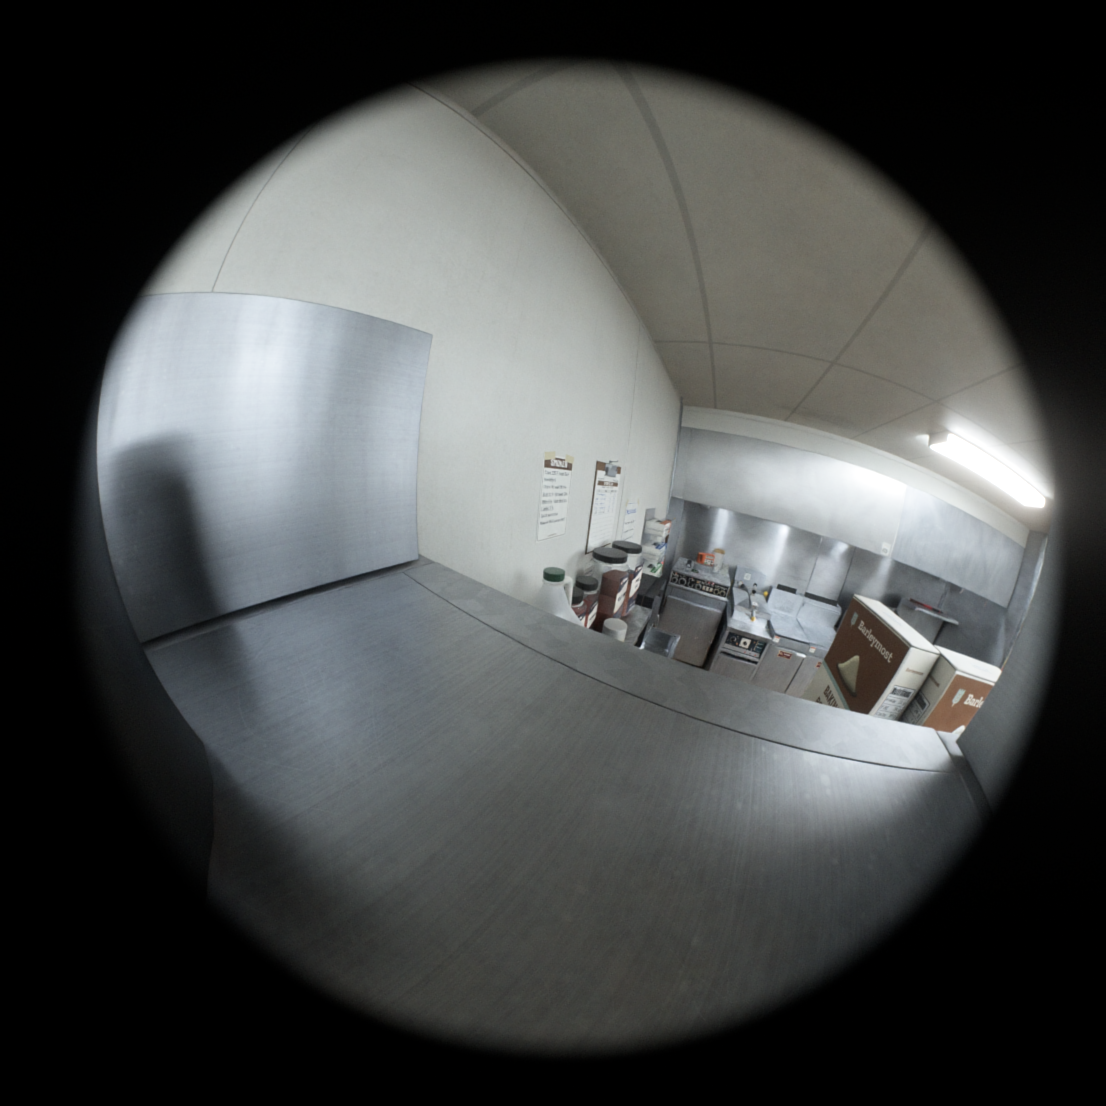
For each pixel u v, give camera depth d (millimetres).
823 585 2401
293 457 160
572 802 86
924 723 100
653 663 188
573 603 655
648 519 1611
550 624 230
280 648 124
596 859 61
